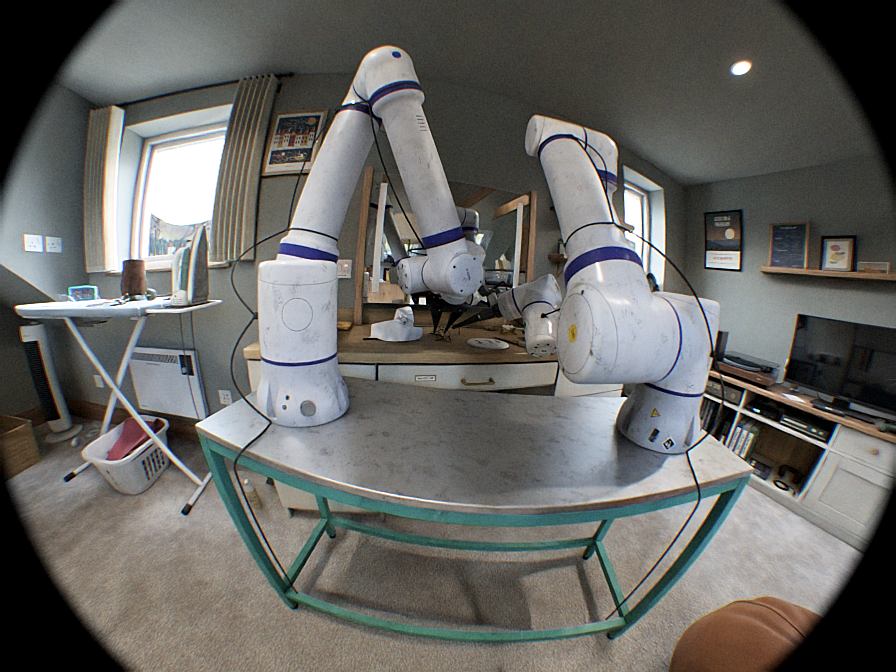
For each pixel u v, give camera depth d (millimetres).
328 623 445
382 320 1267
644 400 420
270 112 859
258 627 358
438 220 571
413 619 515
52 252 466
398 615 524
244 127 824
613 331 326
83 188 560
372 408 529
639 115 1016
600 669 304
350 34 678
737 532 590
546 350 754
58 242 487
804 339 703
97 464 461
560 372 975
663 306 350
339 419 467
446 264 607
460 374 874
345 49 772
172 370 948
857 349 429
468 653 407
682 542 665
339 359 767
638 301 344
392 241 1165
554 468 363
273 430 386
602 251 388
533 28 629
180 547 481
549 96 1108
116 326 837
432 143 523
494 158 1257
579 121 1291
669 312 343
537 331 741
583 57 729
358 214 1162
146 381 897
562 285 1493
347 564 694
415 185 543
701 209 1539
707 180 1373
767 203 949
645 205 1781
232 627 325
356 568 685
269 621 388
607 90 909
